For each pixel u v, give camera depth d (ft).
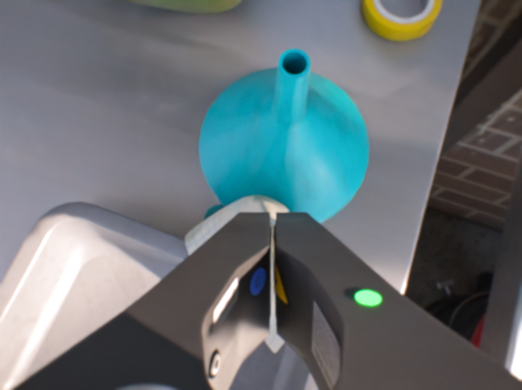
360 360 0.245
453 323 2.717
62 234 0.803
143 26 0.981
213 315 0.294
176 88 0.949
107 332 0.267
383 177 0.910
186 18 0.988
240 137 0.799
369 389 0.226
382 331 0.267
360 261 0.341
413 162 0.919
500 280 0.949
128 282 0.843
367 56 0.971
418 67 0.970
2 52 0.960
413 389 0.226
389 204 0.897
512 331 0.850
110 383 0.231
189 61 0.964
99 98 0.940
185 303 0.293
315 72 0.963
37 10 0.985
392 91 0.955
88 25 0.979
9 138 0.916
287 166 0.780
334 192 0.841
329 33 0.983
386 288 0.308
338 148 0.816
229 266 0.335
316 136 0.772
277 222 0.406
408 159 0.920
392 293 0.302
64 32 0.974
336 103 0.852
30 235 0.773
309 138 0.763
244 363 0.813
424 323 0.273
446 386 0.228
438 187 3.359
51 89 0.943
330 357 0.302
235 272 0.330
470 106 1.805
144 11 0.990
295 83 0.610
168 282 0.315
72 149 0.913
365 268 0.332
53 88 0.943
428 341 0.259
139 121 0.930
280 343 0.701
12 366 0.795
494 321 0.921
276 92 0.663
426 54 0.977
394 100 0.951
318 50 0.973
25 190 0.892
